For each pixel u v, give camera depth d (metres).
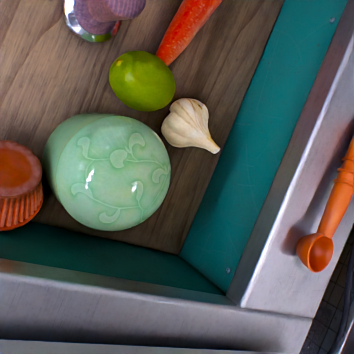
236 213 0.421
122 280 0.301
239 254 0.397
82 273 0.282
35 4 0.327
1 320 0.234
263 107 0.443
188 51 0.417
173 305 0.307
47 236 0.350
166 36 0.378
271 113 0.429
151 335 0.302
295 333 0.409
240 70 0.461
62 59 0.349
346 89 0.360
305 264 0.357
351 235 1.693
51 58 0.344
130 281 0.306
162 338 0.309
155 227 0.448
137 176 0.300
